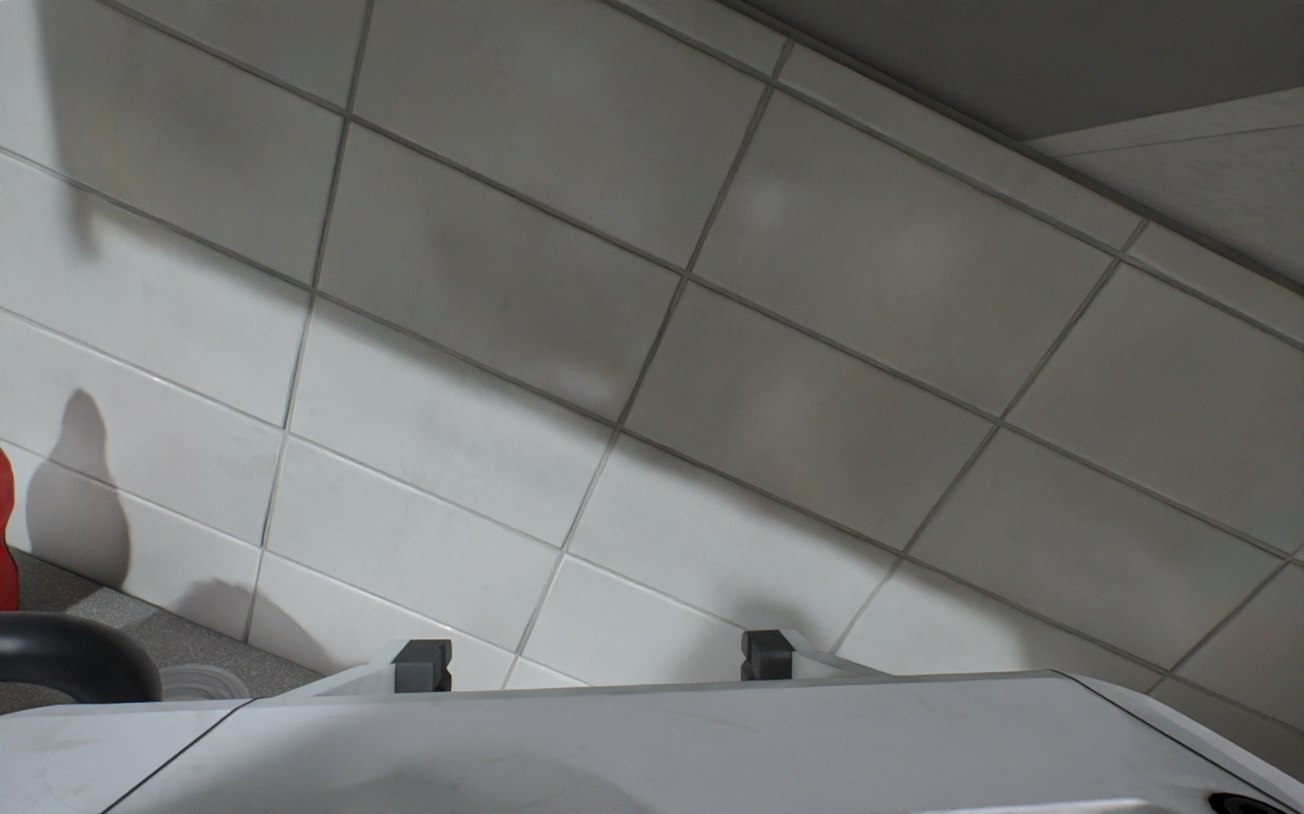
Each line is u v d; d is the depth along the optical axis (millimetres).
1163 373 310
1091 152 253
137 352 366
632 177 301
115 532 420
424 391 356
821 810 70
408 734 84
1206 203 247
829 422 338
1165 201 268
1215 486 330
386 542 400
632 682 423
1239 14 131
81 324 362
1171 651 371
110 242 341
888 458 343
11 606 368
